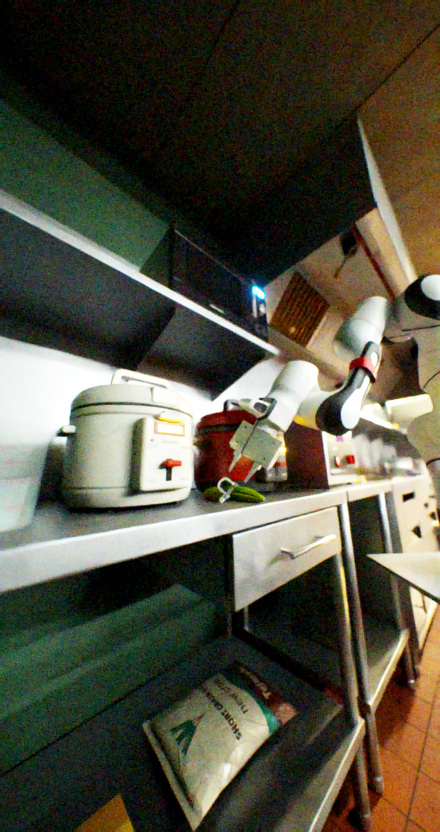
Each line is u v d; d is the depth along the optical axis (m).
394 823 0.637
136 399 0.491
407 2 0.864
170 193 1.382
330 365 2.243
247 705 0.662
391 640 1.000
